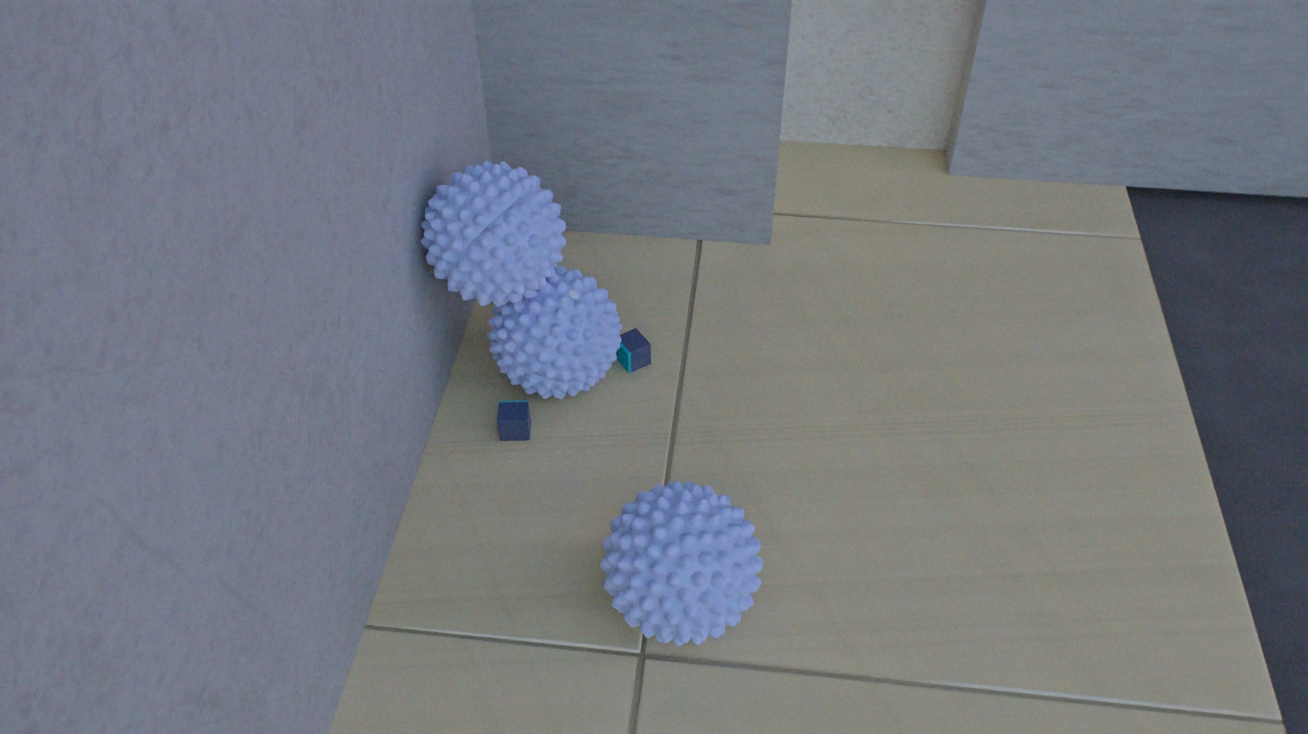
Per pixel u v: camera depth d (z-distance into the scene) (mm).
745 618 720
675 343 897
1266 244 994
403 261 738
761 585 737
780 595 731
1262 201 1037
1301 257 981
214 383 491
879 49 1013
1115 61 950
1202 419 851
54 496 383
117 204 406
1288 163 998
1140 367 872
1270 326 921
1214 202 1037
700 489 682
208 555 498
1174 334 916
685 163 932
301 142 562
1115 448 815
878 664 696
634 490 793
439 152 800
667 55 863
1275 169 1004
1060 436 824
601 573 745
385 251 701
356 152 639
